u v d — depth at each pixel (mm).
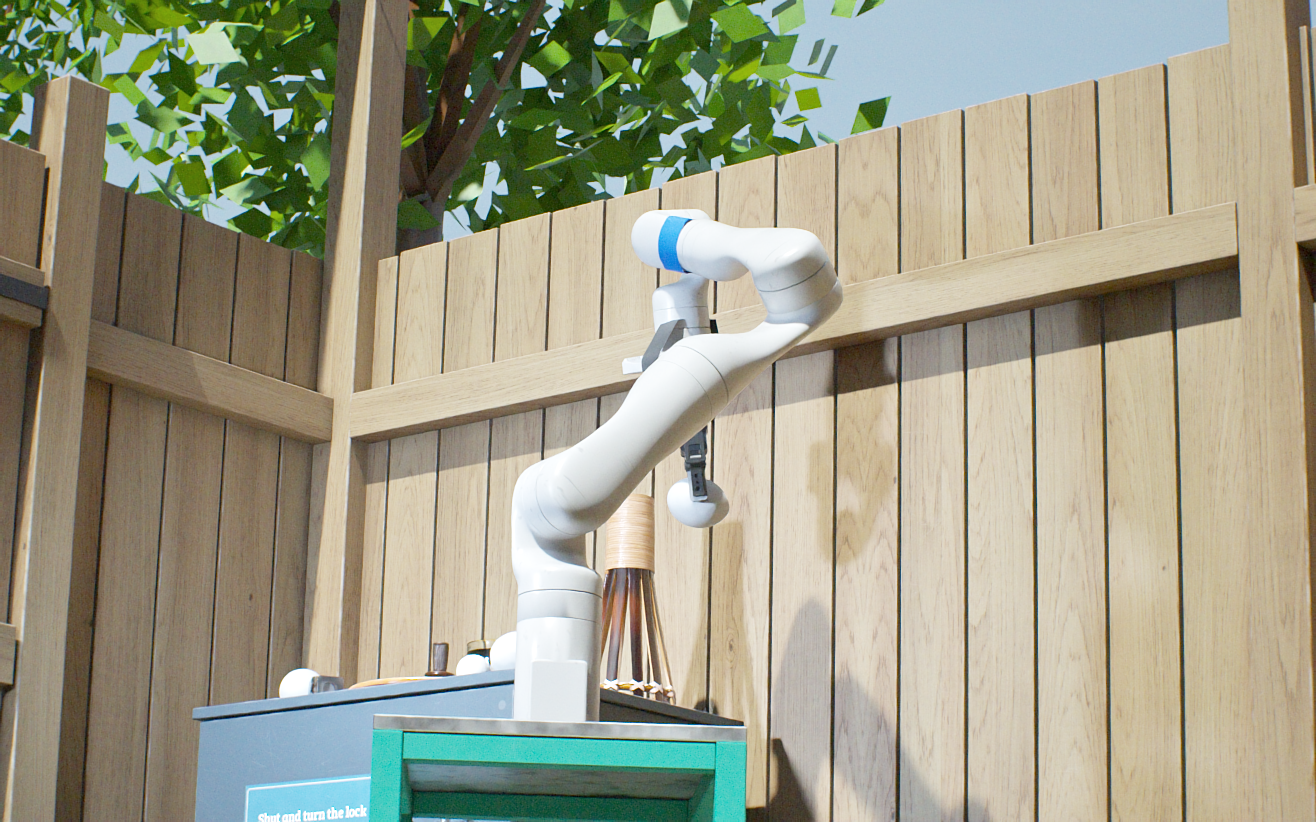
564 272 4265
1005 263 3713
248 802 3701
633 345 4086
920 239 3865
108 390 4155
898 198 3909
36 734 3846
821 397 3910
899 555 3775
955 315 3757
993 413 3725
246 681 4277
